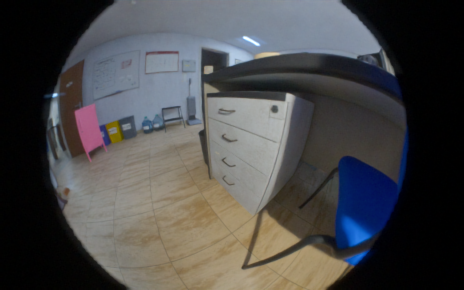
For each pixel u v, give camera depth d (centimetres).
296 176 77.6
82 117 47.3
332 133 44.9
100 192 38.9
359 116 26.8
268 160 30.5
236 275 18.2
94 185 40.6
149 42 115.0
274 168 31.9
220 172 61.7
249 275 17.6
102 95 96.8
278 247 29.4
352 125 32.2
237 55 253.5
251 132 33.8
